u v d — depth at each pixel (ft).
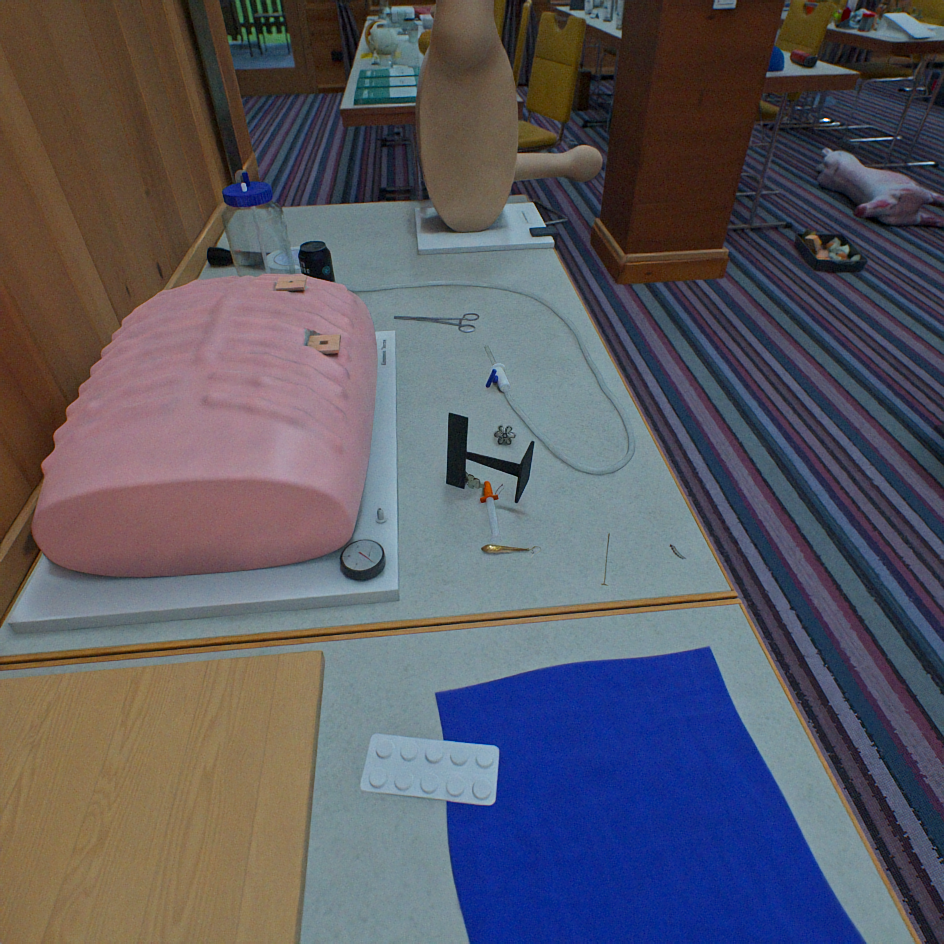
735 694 1.795
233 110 5.437
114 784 1.567
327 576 2.075
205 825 1.490
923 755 4.018
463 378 3.106
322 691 1.829
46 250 2.515
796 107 18.305
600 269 9.924
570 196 12.706
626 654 1.902
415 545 2.261
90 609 1.991
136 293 3.294
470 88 3.909
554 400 2.944
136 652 1.960
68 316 2.638
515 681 1.836
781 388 7.260
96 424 1.951
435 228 4.579
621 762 1.649
